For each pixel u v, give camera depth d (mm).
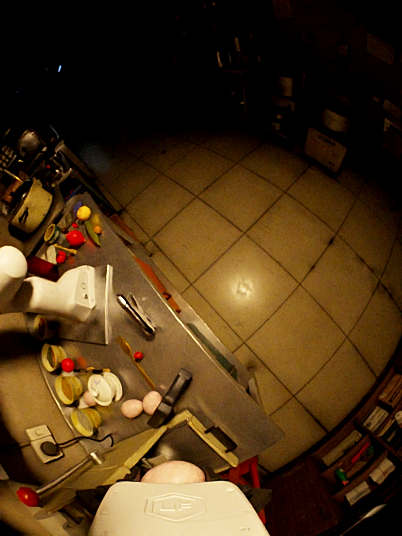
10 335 494
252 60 1061
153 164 2015
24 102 3838
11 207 699
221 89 1933
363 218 1081
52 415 400
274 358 1077
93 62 1898
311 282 1140
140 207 1842
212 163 1740
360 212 1104
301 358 1010
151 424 363
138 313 488
